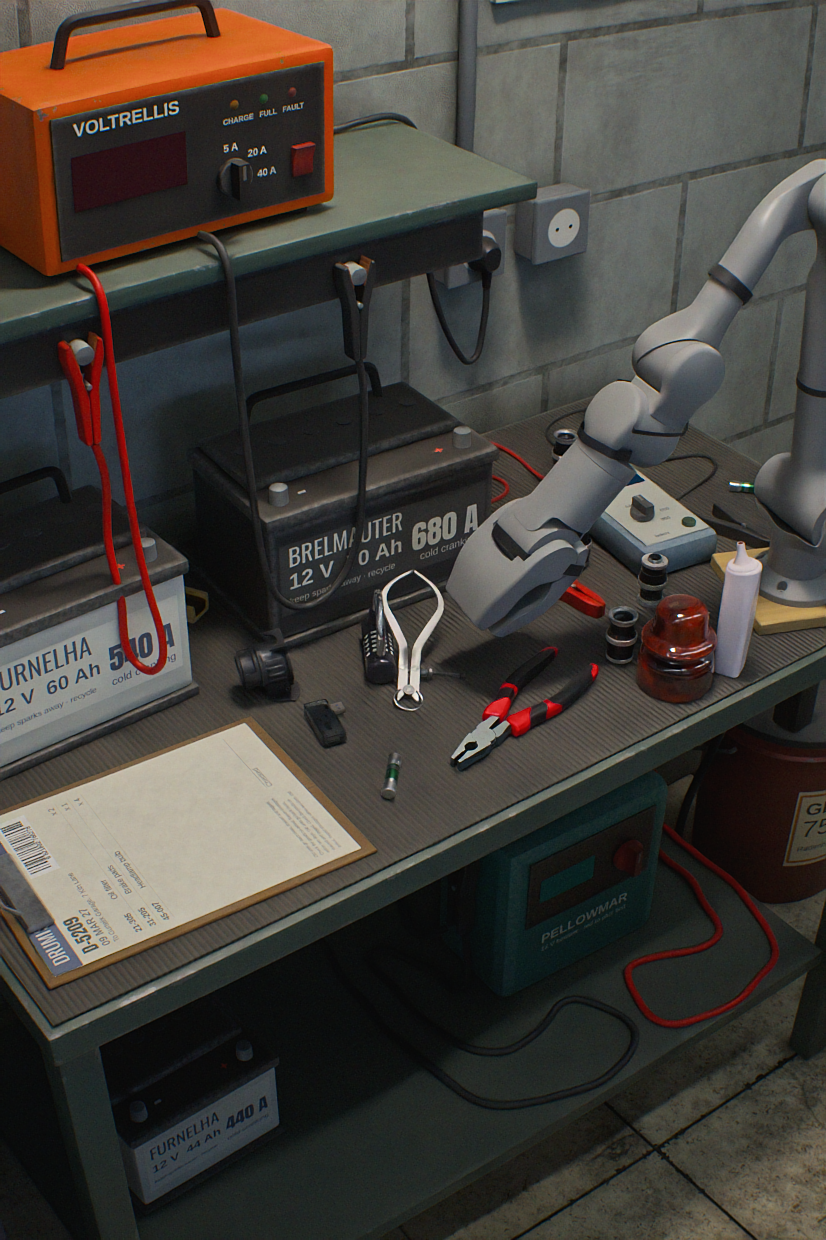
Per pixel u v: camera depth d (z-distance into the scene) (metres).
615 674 1.690
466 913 2.082
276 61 1.398
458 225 1.579
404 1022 2.105
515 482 1.998
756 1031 2.387
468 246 1.600
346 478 1.678
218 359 1.811
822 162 1.531
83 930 1.370
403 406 1.782
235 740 1.582
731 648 1.663
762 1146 2.212
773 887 2.584
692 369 1.521
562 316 2.112
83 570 1.532
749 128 2.151
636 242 2.127
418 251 1.565
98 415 1.408
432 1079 2.029
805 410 1.664
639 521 1.853
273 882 1.427
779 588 1.780
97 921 1.380
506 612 1.608
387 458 1.713
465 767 1.561
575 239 1.993
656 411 1.542
